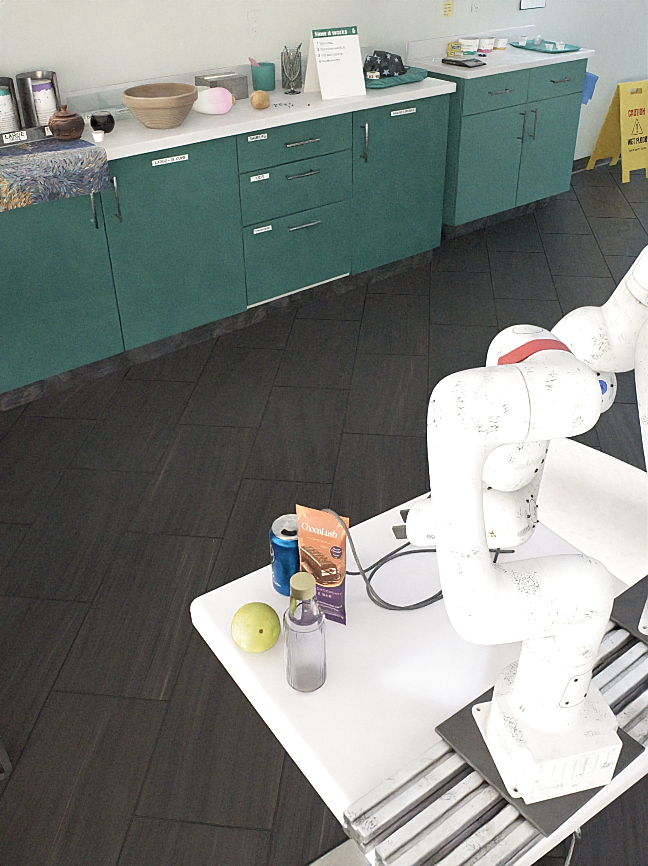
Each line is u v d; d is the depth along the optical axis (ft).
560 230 15.453
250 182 10.972
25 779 6.047
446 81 12.501
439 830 2.948
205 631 3.985
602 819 5.747
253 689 3.666
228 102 10.622
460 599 2.640
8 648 7.103
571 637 2.751
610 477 4.971
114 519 8.546
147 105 9.803
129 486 9.011
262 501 8.775
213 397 10.546
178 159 10.160
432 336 11.893
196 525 8.457
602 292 13.121
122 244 10.184
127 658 7.009
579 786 3.025
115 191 9.678
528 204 16.125
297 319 12.389
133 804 5.881
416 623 3.961
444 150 12.982
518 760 2.966
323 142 11.440
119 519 8.546
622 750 3.189
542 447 3.102
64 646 7.122
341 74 11.521
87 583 7.766
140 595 7.632
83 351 10.486
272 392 10.634
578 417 2.639
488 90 13.761
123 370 11.152
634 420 10.016
